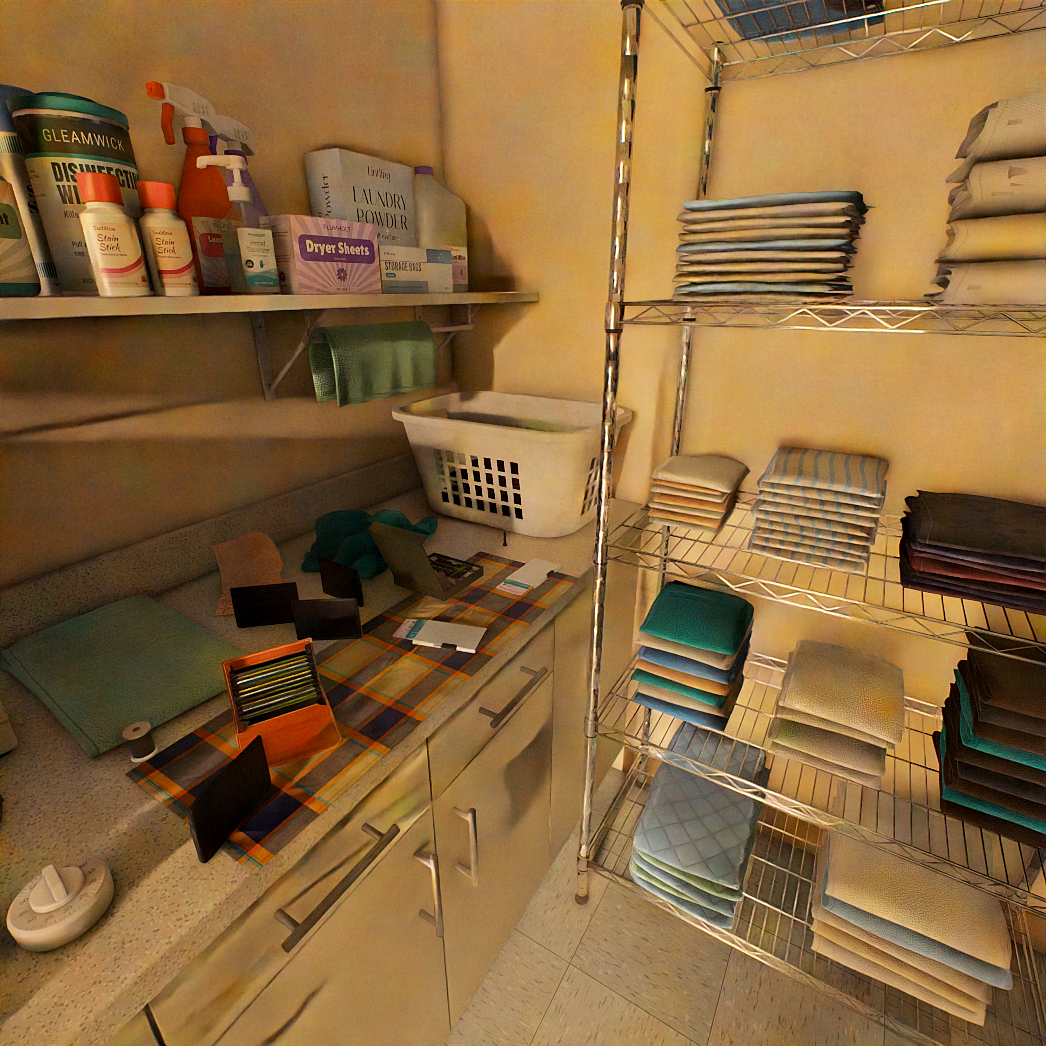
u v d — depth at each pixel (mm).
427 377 1260
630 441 1434
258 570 1017
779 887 1459
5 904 513
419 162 1384
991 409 1048
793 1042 1159
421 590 1030
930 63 943
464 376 1632
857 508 902
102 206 644
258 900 602
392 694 776
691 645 1132
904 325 1074
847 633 1311
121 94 856
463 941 1055
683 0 836
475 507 1317
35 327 824
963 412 1070
